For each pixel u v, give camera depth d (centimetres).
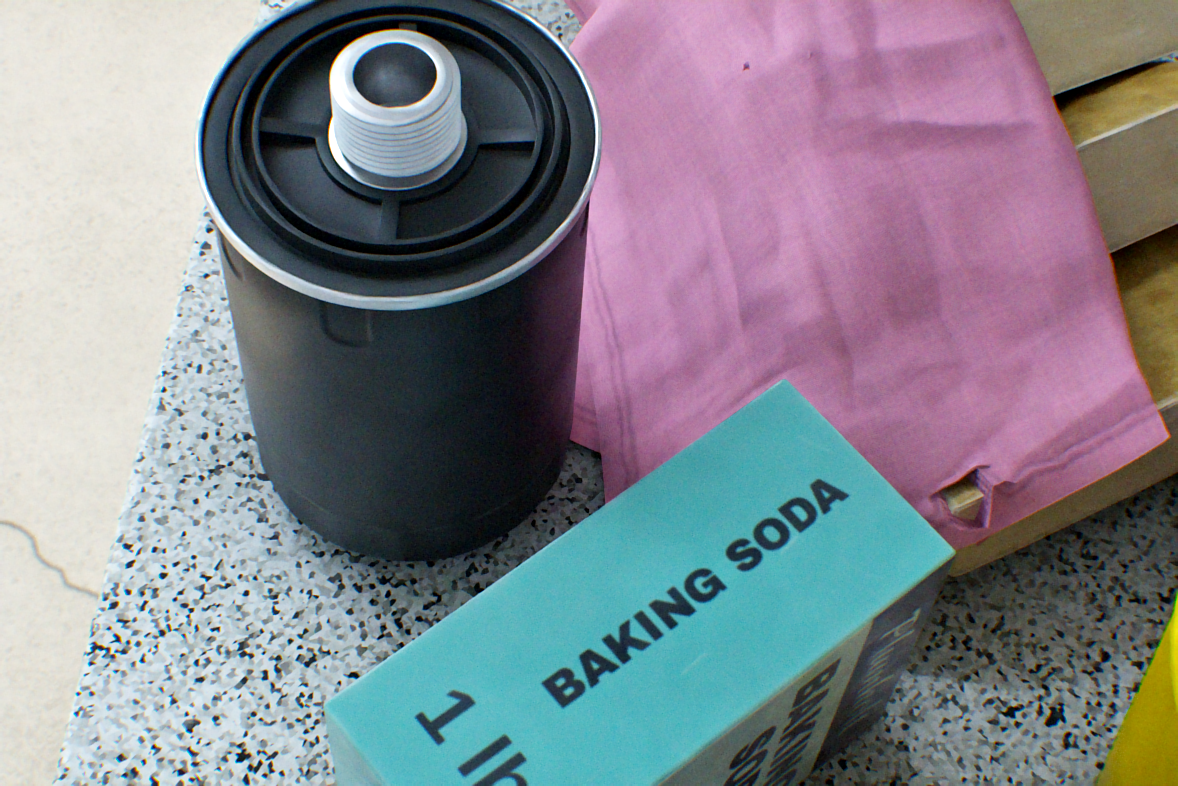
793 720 40.2
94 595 145.1
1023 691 47.1
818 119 46.1
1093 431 45.9
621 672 37.6
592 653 37.8
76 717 45.6
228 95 39.6
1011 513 45.4
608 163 51.3
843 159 46.0
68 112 167.1
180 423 49.6
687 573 38.7
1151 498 49.8
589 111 39.8
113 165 164.5
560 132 39.1
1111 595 48.4
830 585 38.7
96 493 149.3
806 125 46.1
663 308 49.6
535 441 44.6
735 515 39.4
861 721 45.1
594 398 50.1
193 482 48.8
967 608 48.1
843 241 45.6
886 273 45.8
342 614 47.3
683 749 36.9
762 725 38.6
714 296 47.9
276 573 47.7
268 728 45.7
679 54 47.9
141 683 46.1
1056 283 46.2
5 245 160.1
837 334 45.5
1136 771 37.7
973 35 46.4
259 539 48.1
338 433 42.1
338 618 47.2
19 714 140.2
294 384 41.2
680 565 38.8
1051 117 46.2
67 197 162.7
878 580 38.8
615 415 49.6
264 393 42.9
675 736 37.0
